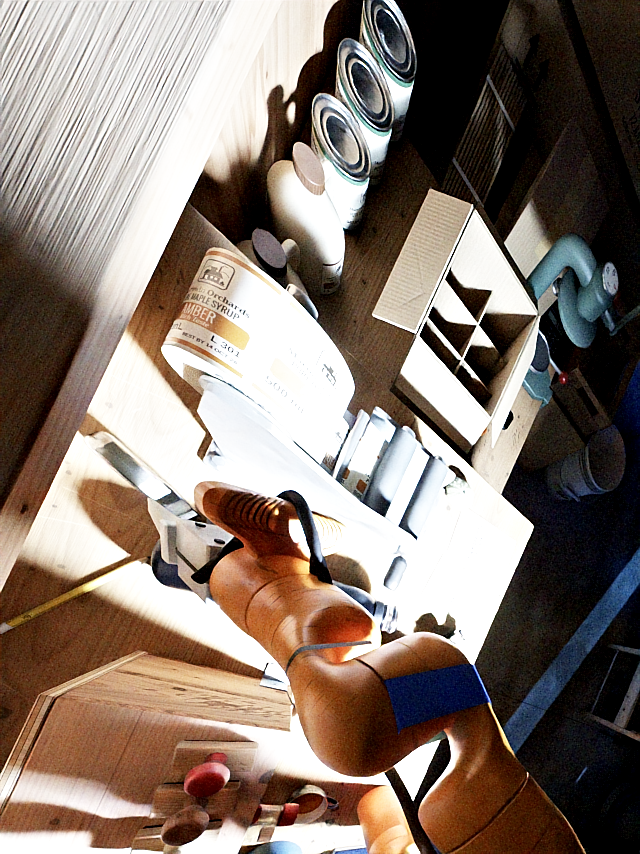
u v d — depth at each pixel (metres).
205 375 0.250
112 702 0.281
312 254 0.533
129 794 0.297
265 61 0.416
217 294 0.232
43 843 0.272
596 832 3.166
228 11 0.098
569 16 0.744
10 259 0.088
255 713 0.375
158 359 0.364
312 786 0.558
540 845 0.160
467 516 0.636
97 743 0.277
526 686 2.050
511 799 0.166
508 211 0.922
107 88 0.090
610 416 1.203
